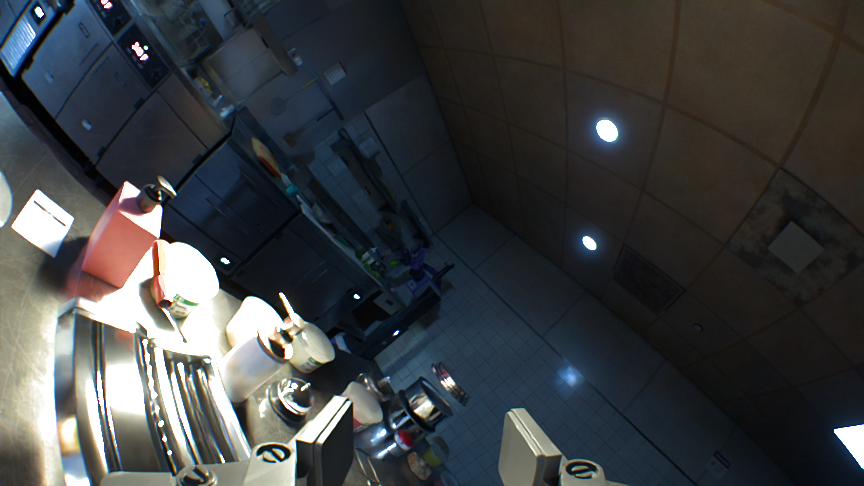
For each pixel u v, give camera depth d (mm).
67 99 431
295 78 1905
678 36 720
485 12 1442
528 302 3201
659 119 1086
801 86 399
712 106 798
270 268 1879
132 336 139
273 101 1902
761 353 1141
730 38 542
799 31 290
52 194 137
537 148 2123
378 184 2742
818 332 670
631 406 2228
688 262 1466
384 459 557
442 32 1915
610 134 1420
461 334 3220
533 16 1220
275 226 1738
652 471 1781
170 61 796
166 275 197
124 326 135
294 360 575
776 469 1109
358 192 2983
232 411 221
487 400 2719
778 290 889
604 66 1136
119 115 729
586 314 2912
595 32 1025
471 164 3395
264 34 1168
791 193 644
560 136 1806
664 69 883
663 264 1701
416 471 616
